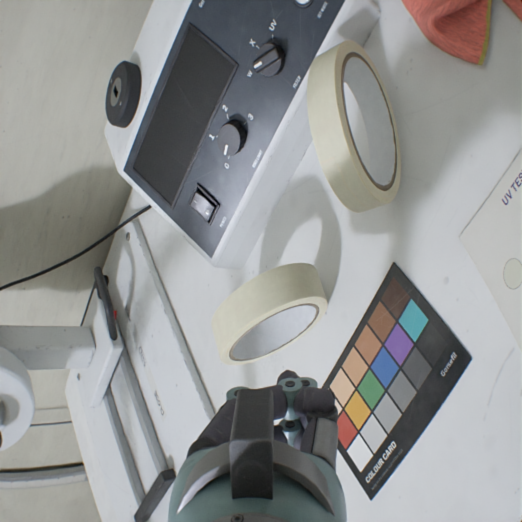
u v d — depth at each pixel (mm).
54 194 579
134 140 415
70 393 792
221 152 393
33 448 904
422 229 319
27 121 490
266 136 377
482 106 283
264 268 436
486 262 279
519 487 241
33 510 1086
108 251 702
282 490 143
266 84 364
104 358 584
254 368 440
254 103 371
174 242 548
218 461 149
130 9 487
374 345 343
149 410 557
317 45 342
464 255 293
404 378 322
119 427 606
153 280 559
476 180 287
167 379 528
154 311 554
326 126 272
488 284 277
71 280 691
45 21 429
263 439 134
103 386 608
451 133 302
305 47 345
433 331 307
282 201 422
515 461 249
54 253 638
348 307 365
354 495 348
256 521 123
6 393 438
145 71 403
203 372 497
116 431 600
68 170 571
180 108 391
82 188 602
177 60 379
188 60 376
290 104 363
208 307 495
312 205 396
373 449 337
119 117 407
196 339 509
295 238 409
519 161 260
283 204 421
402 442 319
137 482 567
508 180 267
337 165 276
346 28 337
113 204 653
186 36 370
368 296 351
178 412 510
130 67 401
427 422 305
